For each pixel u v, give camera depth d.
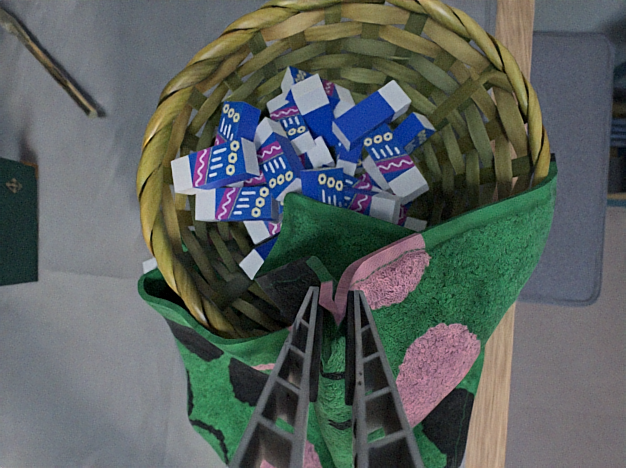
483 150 0.190
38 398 0.277
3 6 0.294
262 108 0.227
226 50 0.175
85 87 0.283
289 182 0.174
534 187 0.146
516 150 0.171
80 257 0.277
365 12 0.179
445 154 0.221
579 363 0.912
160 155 0.177
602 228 0.502
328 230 0.164
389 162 0.199
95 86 0.282
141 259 0.272
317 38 0.195
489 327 0.149
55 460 0.273
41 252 0.281
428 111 0.216
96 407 0.271
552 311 0.925
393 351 0.127
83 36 0.285
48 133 0.285
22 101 0.289
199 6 0.275
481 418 0.241
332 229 0.163
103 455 0.269
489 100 0.178
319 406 0.128
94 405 0.271
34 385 0.277
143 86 0.277
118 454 0.267
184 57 0.274
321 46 0.202
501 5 0.251
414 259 0.129
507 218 0.141
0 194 0.252
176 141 0.188
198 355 0.238
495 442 0.239
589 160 0.500
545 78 0.503
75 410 0.273
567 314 0.920
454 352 0.141
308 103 0.200
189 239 0.195
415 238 0.128
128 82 0.279
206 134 0.207
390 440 0.064
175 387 0.265
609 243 0.916
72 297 0.277
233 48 0.176
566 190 0.499
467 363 0.149
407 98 0.208
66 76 0.285
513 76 0.159
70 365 0.275
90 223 0.278
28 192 0.274
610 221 0.918
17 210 0.264
